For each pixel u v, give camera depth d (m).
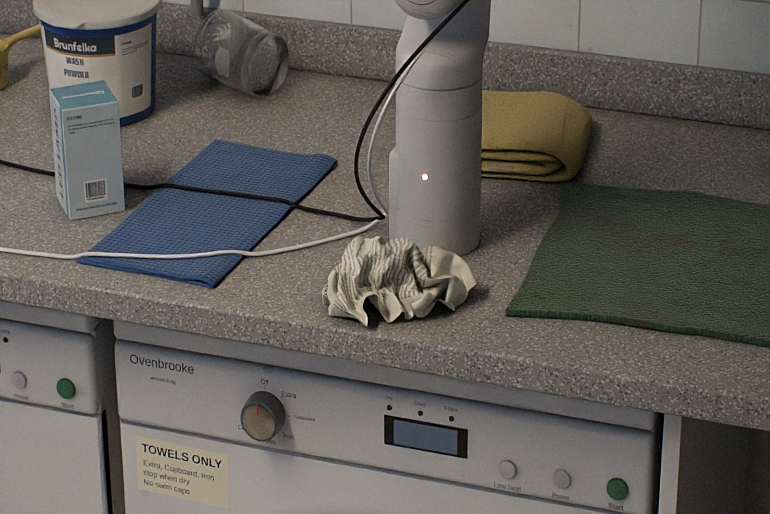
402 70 2.036
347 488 2.171
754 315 2.034
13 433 2.291
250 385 2.155
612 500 2.064
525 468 2.083
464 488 2.123
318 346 2.041
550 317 2.040
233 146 2.398
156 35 2.668
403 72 2.096
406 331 2.019
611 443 2.039
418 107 2.096
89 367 2.216
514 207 2.264
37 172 2.348
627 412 2.023
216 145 2.401
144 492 2.262
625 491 2.050
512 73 2.525
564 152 2.313
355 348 2.027
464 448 2.097
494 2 2.515
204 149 2.391
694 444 2.089
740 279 2.101
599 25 2.482
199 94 2.553
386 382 2.102
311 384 2.130
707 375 1.941
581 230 2.203
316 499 2.190
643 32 2.467
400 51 2.102
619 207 2.252
